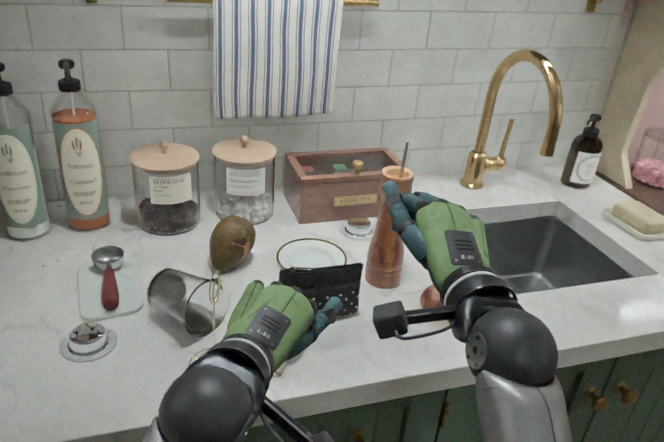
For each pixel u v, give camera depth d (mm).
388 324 479
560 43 1319
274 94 1091
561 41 1317
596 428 1082
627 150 1420
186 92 1118
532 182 1384
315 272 834
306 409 766
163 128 1139
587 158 1327
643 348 933
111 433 684
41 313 854
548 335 472
